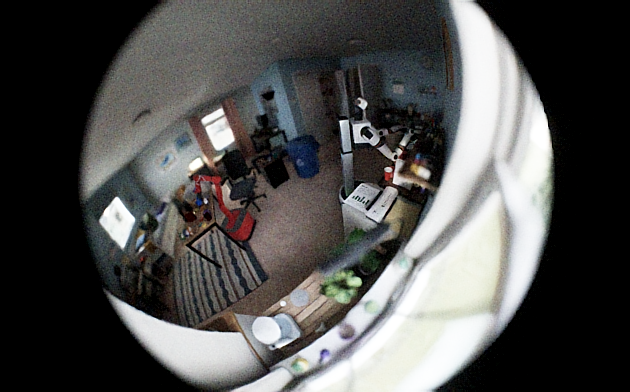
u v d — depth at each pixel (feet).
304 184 8.513
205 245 5.897
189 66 2.197
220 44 2.140
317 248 5.087
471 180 0.655
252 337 1.253
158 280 2.898
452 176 0.836
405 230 2.525
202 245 5.907
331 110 14.717
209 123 10.248
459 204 0.834
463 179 0.727
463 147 0.629
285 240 5.656
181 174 9.618
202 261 5.012
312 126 11.102
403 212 2.892
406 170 1.789
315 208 6.800
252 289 3.931
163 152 7.421
